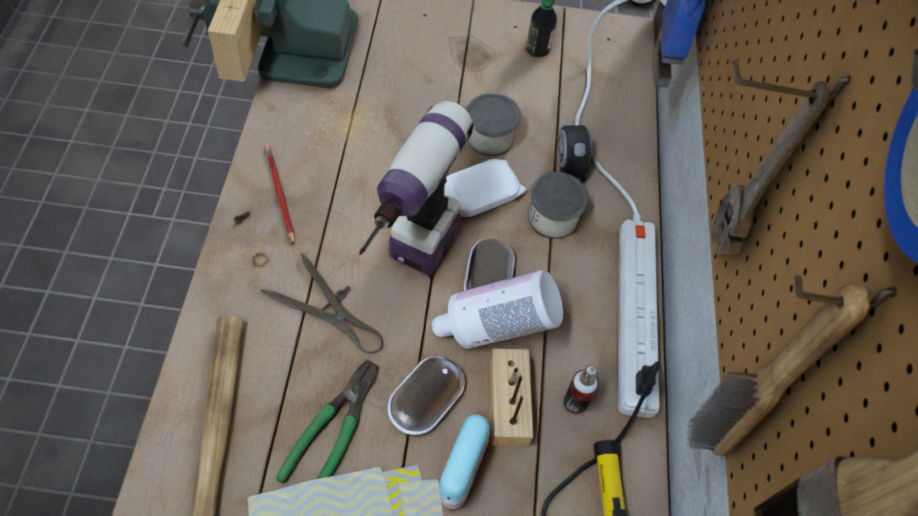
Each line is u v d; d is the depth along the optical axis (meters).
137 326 1.946
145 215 2.120
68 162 2.196
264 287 1.047
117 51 2.428
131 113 2.302
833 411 0.544
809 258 0.613
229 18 1.097
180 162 2.219
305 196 1.129
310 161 1.163
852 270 0.544
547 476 0.937
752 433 0.677
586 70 1.297
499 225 1.123
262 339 1.008
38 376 1.863
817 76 0.642
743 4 0.854
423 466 0.934
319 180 1.146
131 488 0.900
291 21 1.196
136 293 1.994
